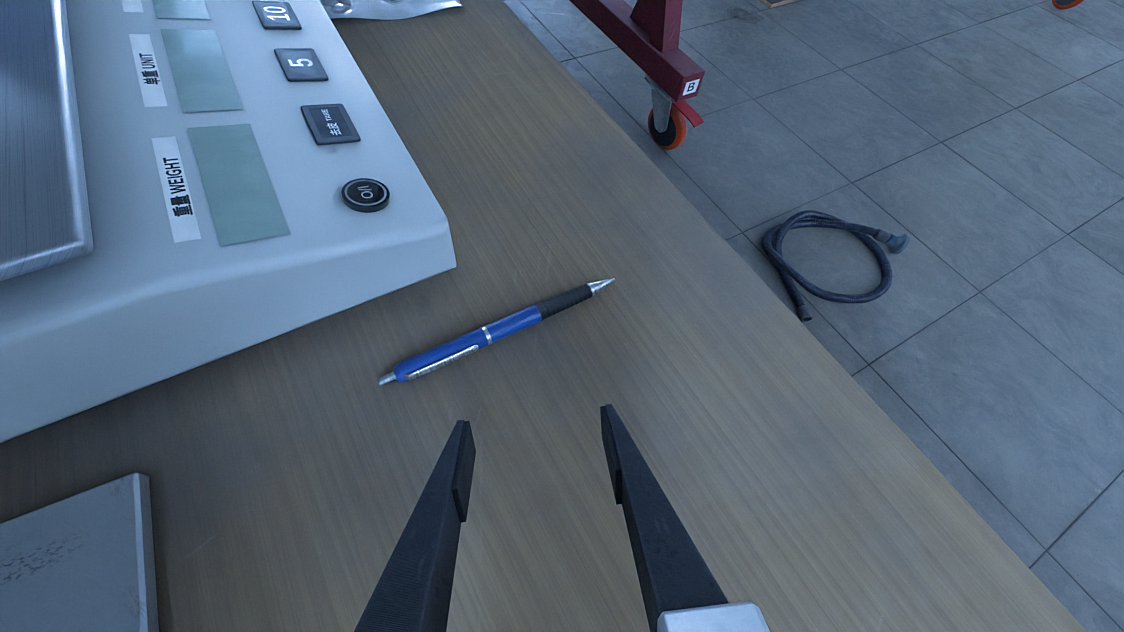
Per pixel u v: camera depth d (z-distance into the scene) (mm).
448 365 244
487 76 376
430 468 217
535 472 219
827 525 217
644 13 1389
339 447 218
